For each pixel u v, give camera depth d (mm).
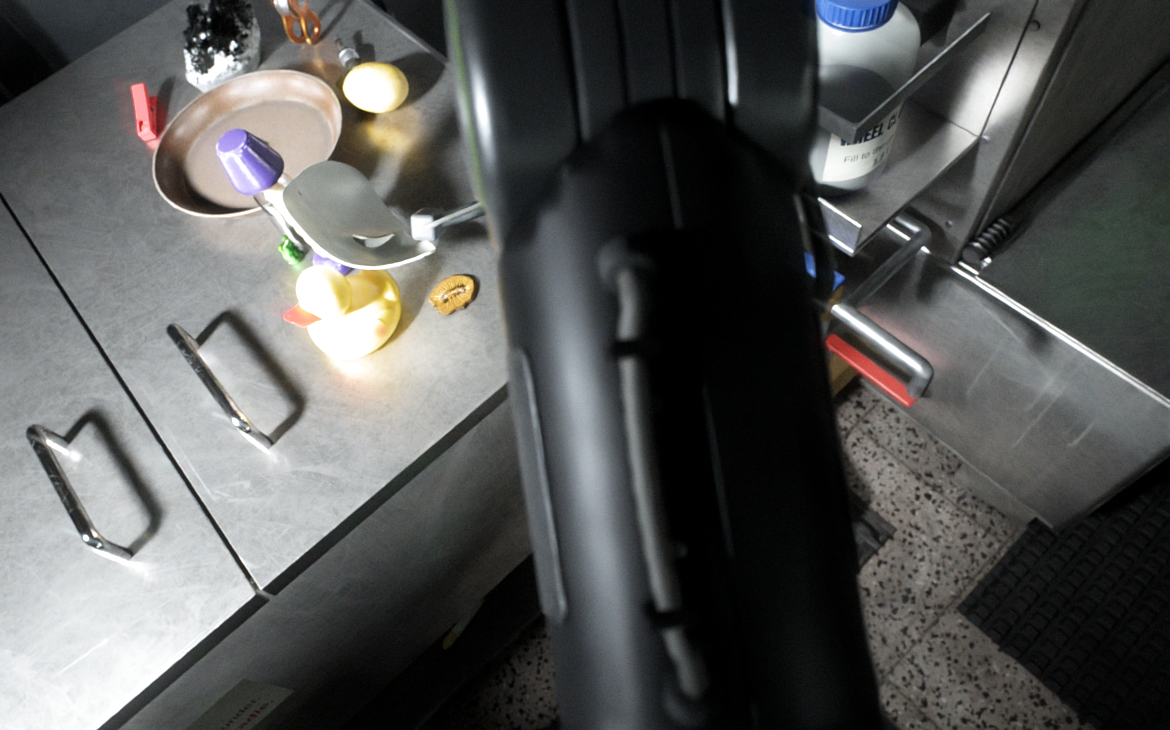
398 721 1188
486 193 191
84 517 621
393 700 1204
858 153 741
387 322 696
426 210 550
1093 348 892
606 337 179
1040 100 757
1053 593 1230
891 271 901
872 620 1255
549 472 193
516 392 202
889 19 655
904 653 1226
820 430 190
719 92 181
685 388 176
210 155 856
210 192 829
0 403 742
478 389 676
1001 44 720
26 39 1034
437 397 678
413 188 798
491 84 175
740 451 176
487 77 174
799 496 181
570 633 193
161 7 1010
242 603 615
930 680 1203
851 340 1270
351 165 826
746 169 183
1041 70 711
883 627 1248
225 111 883
